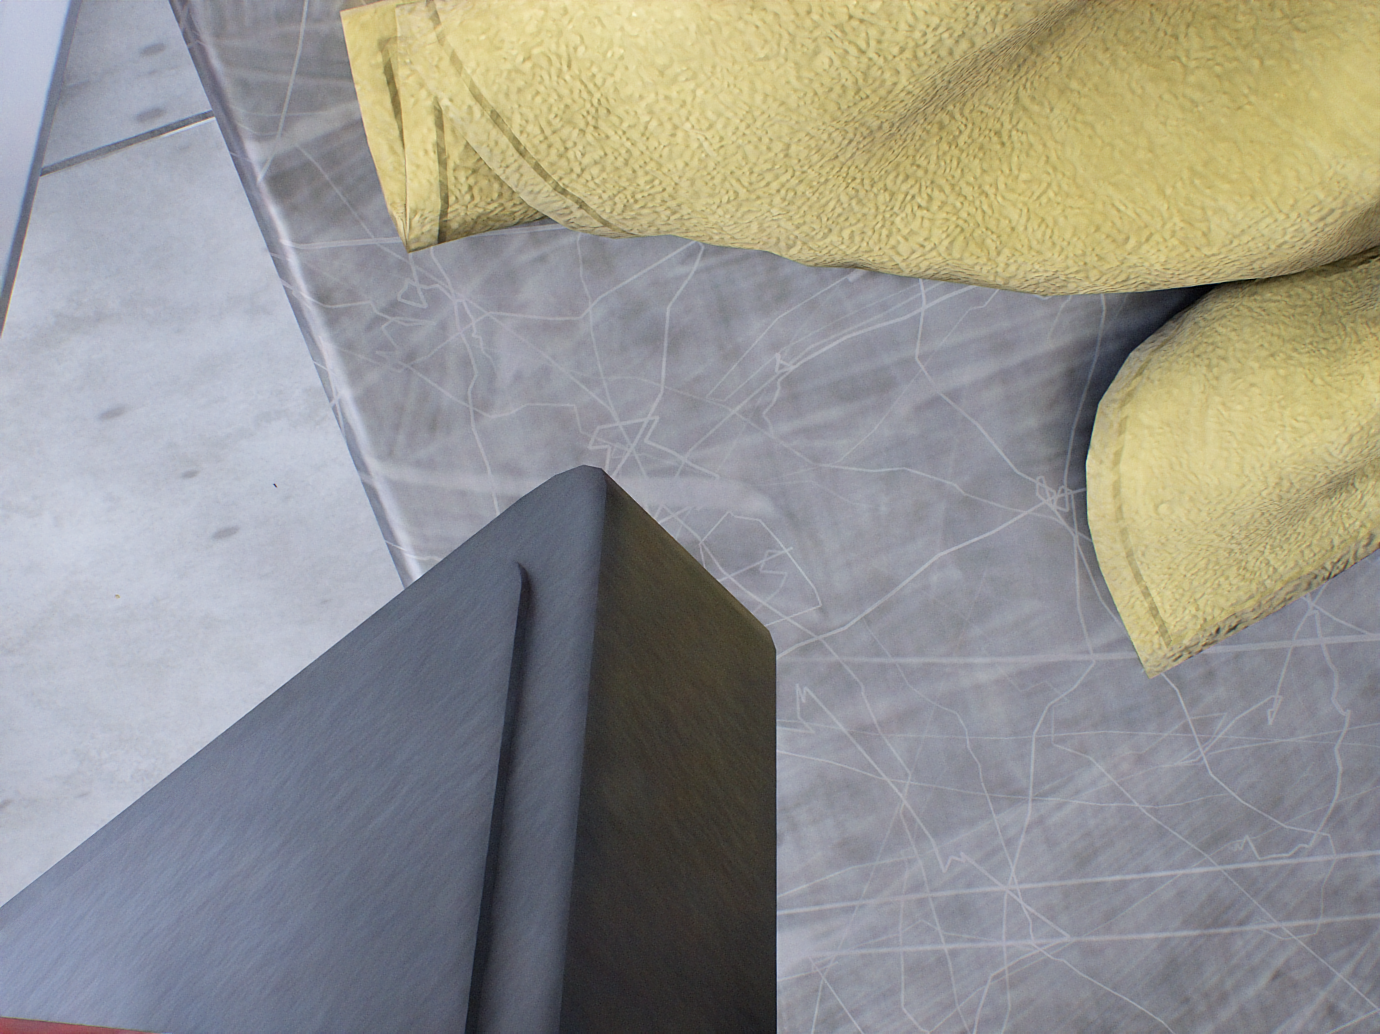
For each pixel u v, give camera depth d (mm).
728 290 407
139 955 53
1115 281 392
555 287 403
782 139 371
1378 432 401
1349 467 407
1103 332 417
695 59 365
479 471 412
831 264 395
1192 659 439
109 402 1381
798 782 439
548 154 374
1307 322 403
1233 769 448
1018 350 416
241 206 1352
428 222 385
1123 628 436
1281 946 462
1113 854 451
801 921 448
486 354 406
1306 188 375
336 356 404
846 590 427
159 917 54
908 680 434
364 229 396
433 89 368
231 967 50
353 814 51
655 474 416
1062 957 457
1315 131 373
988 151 384
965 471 422
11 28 441
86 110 1325
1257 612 434
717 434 415
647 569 53
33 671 1430
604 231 387
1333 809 453
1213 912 458
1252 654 441
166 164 1340
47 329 1363
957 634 433
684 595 54
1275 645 440
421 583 57
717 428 414
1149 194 382
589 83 368
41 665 1429
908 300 411
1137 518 414
